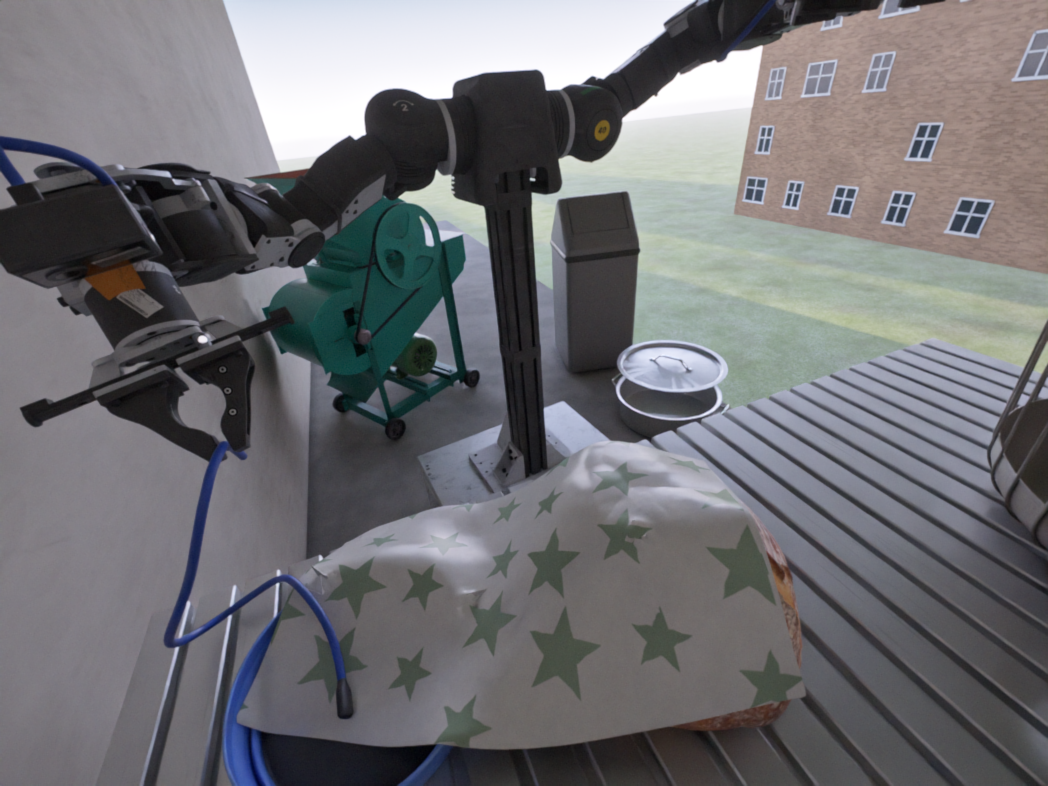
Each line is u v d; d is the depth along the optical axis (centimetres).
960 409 56.0
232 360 33.3
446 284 201.6
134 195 36.1
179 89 151.6
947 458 49.1
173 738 32.2
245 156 244.5
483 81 58.2
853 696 30.9
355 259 167.5
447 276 200.6
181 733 32.5
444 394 226.8
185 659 37.2
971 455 49.2
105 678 51.4
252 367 35.8
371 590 38.1
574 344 222.5
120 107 99.9
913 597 36.4
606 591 29.5
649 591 28.2
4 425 47.6
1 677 40.0
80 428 58.8
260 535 110.7
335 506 165.5
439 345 277.0
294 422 181.6
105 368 31.0
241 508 103.8
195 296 112.7
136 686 35.6
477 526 44.8
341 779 29.1
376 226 159.0
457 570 38.4
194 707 33.9
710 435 55.9
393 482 174.0
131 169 32.2
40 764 41.3
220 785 29.6
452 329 212.7
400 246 167.8
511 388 90.4
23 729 40.6
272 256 48.0
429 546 41.8
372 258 160.1
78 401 30.1
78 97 82.6
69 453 55.6
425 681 32.3
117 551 59.2
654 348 197.9
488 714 28.4
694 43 68.6
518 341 84.0
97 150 84.1
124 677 54.3
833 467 49.4
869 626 34.8
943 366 64.6
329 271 169.7
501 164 63.8
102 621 53.3
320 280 177.4
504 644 31.4
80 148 78.3
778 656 26.3
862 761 28.4
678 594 27.6
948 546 40.0
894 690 31.0
